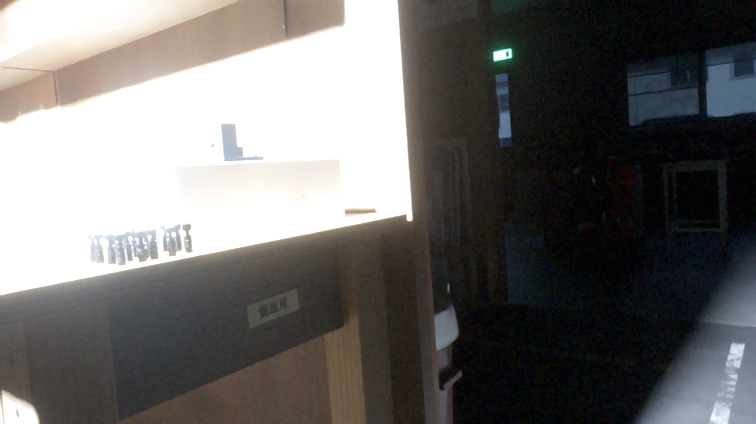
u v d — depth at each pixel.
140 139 1.090
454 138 2.932
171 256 0.455
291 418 0.902
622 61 6.534
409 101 0.724
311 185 0.652
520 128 7.405
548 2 6.878
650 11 6.343
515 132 7.452
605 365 2.002
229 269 0.485
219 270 0.477
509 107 7.554
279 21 0.833
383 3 0.716
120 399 0.459
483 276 2.928
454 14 2.926
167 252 0.487
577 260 3.968
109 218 0.582
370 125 0.748
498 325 2.578
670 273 3.377
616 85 6.635
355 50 0.751
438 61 3.016
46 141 1.345
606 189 3.732
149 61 1.050
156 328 0.487
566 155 7.071
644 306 2.713
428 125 3.093
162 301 0.492
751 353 2.015
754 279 3.082
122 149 1.140
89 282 0.388
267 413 0.937
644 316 2.552
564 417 1.630
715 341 2.163
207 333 0.529
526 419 1.634
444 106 3.020
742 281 3.057
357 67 0.752
